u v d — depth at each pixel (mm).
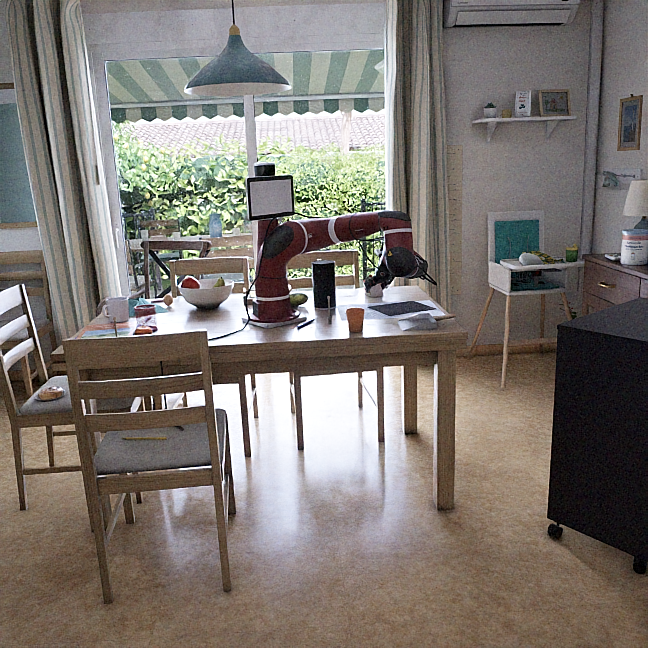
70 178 3858
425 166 3936
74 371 1854
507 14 3811
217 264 3380
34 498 2758
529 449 3031
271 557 2277
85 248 4069
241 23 3905
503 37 4010
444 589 2064
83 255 4071
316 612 1983
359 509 2572
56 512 2636
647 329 2053
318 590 2087
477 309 4444
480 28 3989
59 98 3734
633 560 2114
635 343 1953
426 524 2443
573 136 4186
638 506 2049
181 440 2179
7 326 2655
